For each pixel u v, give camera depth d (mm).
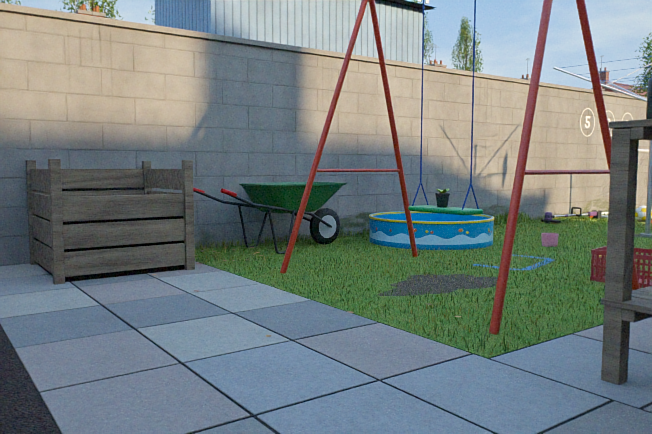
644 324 2593
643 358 2133
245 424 1581
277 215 5418
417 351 2208
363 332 2461
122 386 1851
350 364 2061
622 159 1823
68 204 3488
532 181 7702
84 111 4360
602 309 2865
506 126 7303
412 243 4507
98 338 2368
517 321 2640
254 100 5193
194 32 4795
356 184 5947
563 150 8073
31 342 2319
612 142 1847
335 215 5298
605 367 1901
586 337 2403
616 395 1786
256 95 5201
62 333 2444
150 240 3798
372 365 2051
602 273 3541
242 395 1779
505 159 7337
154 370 1997
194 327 2533
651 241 5509
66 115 4288
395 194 6275
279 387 1844
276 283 3497
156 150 4703
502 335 2420
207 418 1616
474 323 2605
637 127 1782
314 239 5203
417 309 2820
